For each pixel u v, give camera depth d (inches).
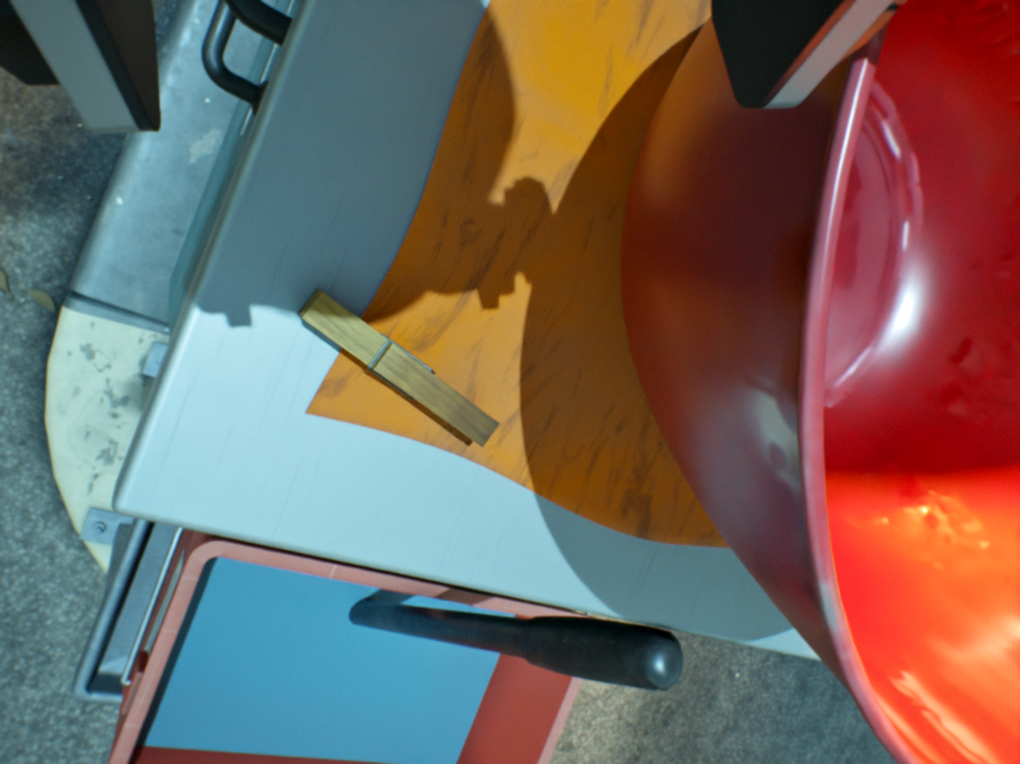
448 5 8.94
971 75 11.36
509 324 10.12
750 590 13.35
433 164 9.18
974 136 11.91
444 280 9.56
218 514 8.97
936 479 11.74
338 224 8.90
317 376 9.15
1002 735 7.96
